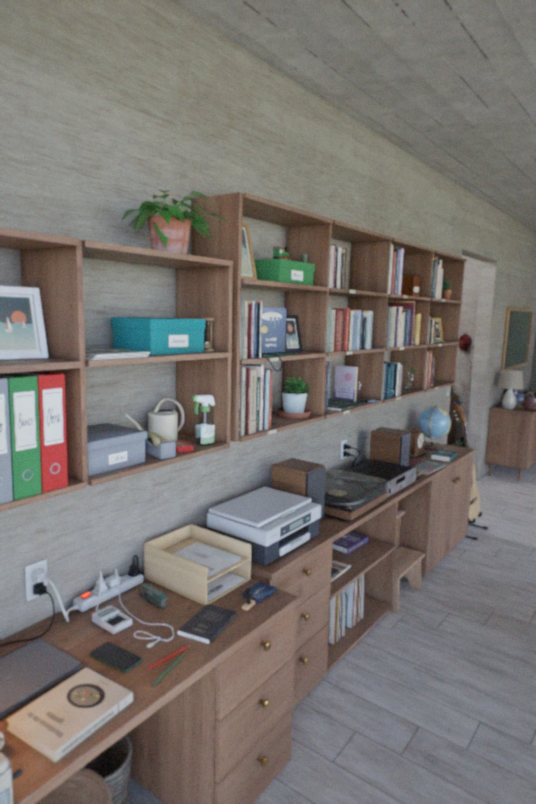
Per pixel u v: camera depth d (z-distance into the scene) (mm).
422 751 2334
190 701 1840
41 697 1473
